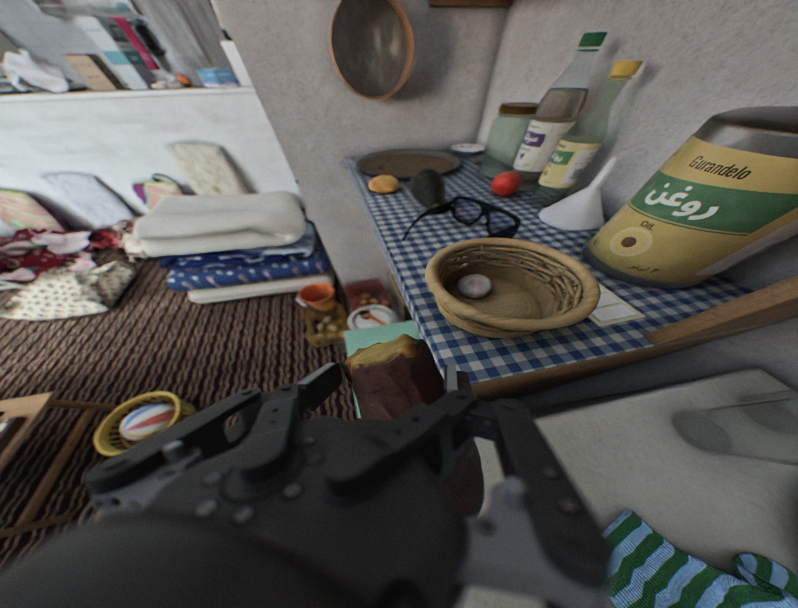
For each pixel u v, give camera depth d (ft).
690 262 0.899
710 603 0.585
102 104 4.924
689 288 1.057
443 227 1.466
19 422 2.433
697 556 0.657
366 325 3.444
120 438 3.151
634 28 1.181
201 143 5.832
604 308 0.974
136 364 3.919
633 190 1.370
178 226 3.388
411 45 1.752
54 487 2.798
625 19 1.203
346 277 4.374
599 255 1.120
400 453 0.216
